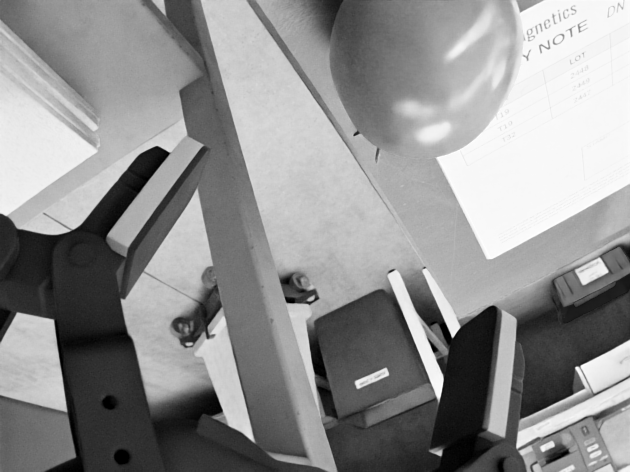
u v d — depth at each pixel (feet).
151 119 1.668
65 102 1.397
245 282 1.200
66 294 0.302
